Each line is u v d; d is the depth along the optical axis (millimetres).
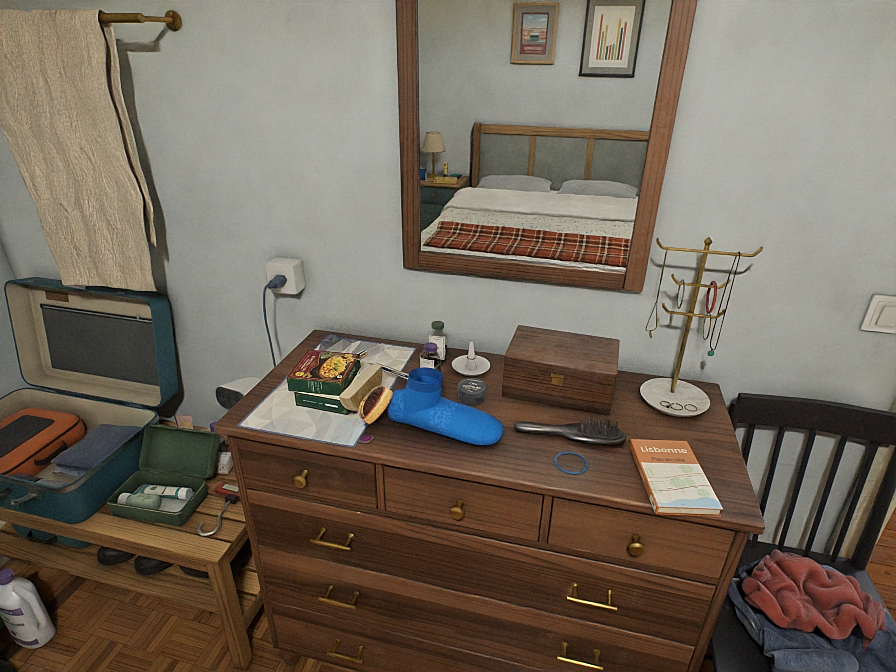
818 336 1279
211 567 1409
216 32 1312
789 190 1160
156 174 1529
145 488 1583
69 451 1621
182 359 1822
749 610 1228
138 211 1411
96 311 1765
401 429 1188
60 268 1540
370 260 1482
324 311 1594
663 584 1095
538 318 1435
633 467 1089
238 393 1499
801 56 1054
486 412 1247
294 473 1219
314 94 1320
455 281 1447
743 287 1272
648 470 1055
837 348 1280
